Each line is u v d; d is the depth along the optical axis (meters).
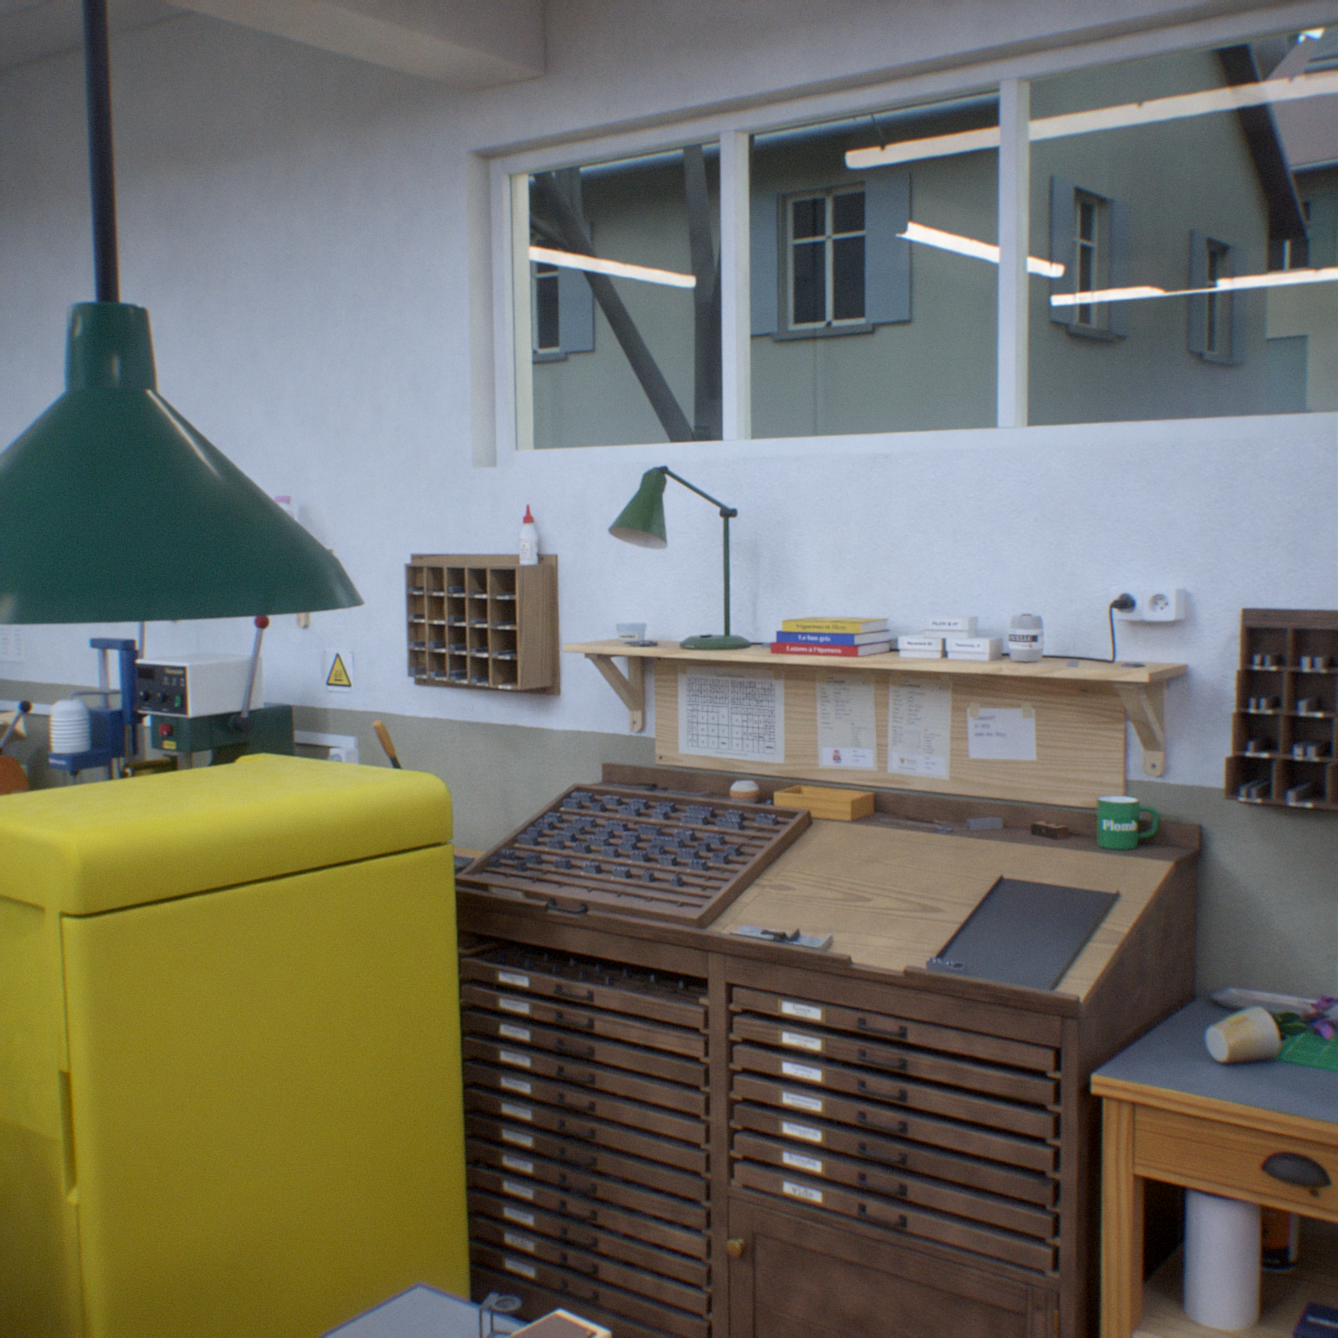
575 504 3.994
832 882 3.194
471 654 4.092
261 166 4.587
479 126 4.083
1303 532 2.962
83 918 2.687
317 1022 3.026
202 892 2.865
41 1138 2.841
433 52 3.730
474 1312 1.884
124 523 1.013
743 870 3.247
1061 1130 2.705
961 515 3.370
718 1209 3.154
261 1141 2.943
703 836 3.461
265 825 2.934
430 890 3.219
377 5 3.496
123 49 4.918
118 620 0.974
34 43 5.011
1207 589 3.076
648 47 3.752
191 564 1.008
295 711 4.688
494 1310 1.800
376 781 3.183
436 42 3.652
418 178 4.224
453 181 4.151
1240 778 3.007
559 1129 3.365
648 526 3.390
